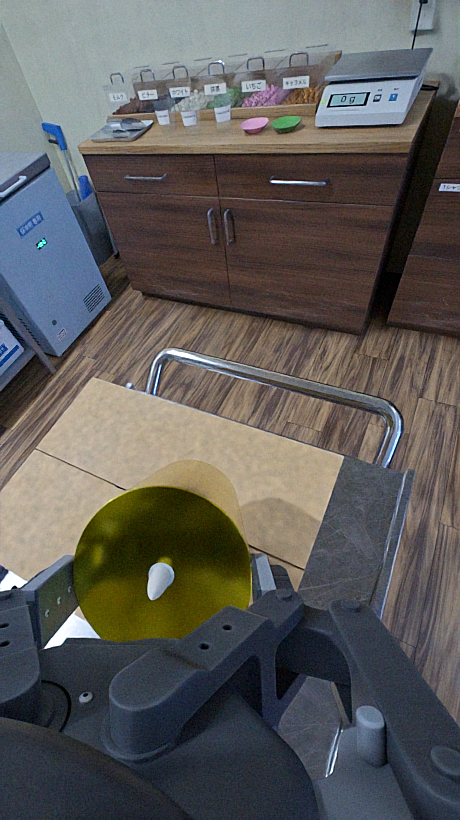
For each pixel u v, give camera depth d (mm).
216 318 1946
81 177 2136
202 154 1302
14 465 1630
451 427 1360
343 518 467
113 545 146
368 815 55
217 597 144
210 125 1357
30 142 2002
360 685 76
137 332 1998
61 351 1951
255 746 60
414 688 70
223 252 1601
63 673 80
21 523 342
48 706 70
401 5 1118
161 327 1985
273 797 52
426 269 1361
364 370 1580
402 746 58
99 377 1851
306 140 1131
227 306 1856
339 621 95
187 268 1772
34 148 2031
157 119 1479
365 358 1616
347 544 448
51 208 1639
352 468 502
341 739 68
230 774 56
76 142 2041
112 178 1554
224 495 179
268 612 101
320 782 60
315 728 358
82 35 1600
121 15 1477
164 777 56
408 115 1102
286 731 361
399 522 438
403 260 1747
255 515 306
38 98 1933
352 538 451
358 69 1092
